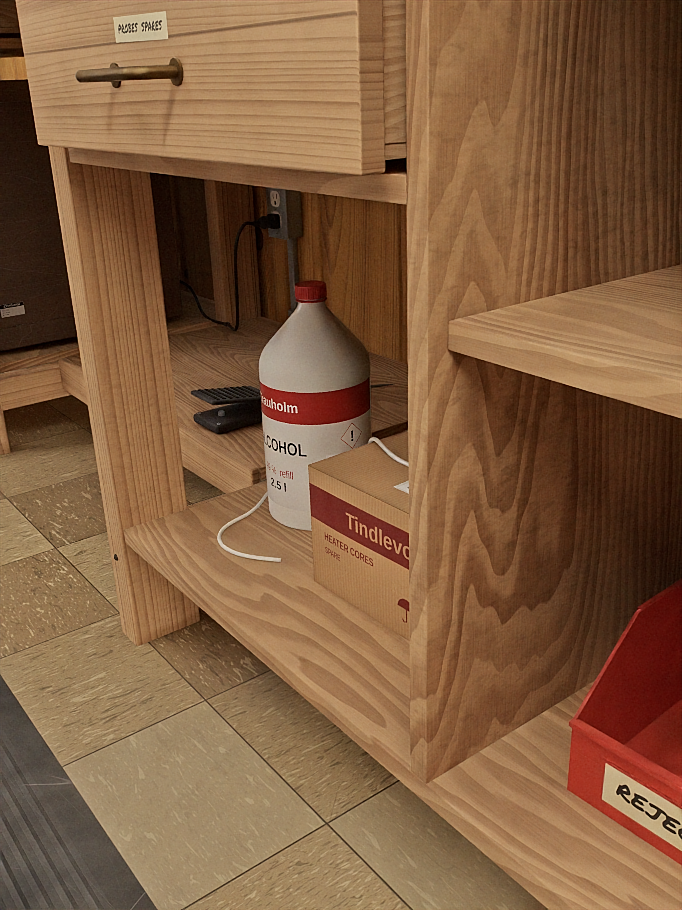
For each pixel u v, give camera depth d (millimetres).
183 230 2178
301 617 854
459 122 486
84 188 896
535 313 532
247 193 1841
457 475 569
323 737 933
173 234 1850
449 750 652
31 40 800
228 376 1560
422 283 510
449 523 578
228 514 1063
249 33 530
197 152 615
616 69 548
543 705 712
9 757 916
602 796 612
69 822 834
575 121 540
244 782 878
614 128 563
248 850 800
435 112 474
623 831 601
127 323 966
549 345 470
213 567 948
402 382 1495
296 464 983
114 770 900
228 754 915
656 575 760
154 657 1074
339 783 872
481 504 592
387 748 684
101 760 914
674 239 635
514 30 490
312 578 920
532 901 740
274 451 996
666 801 568
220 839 813
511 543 624
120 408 990
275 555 967
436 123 477
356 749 915
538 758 668
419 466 556
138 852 802
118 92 688
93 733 952
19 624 1151
